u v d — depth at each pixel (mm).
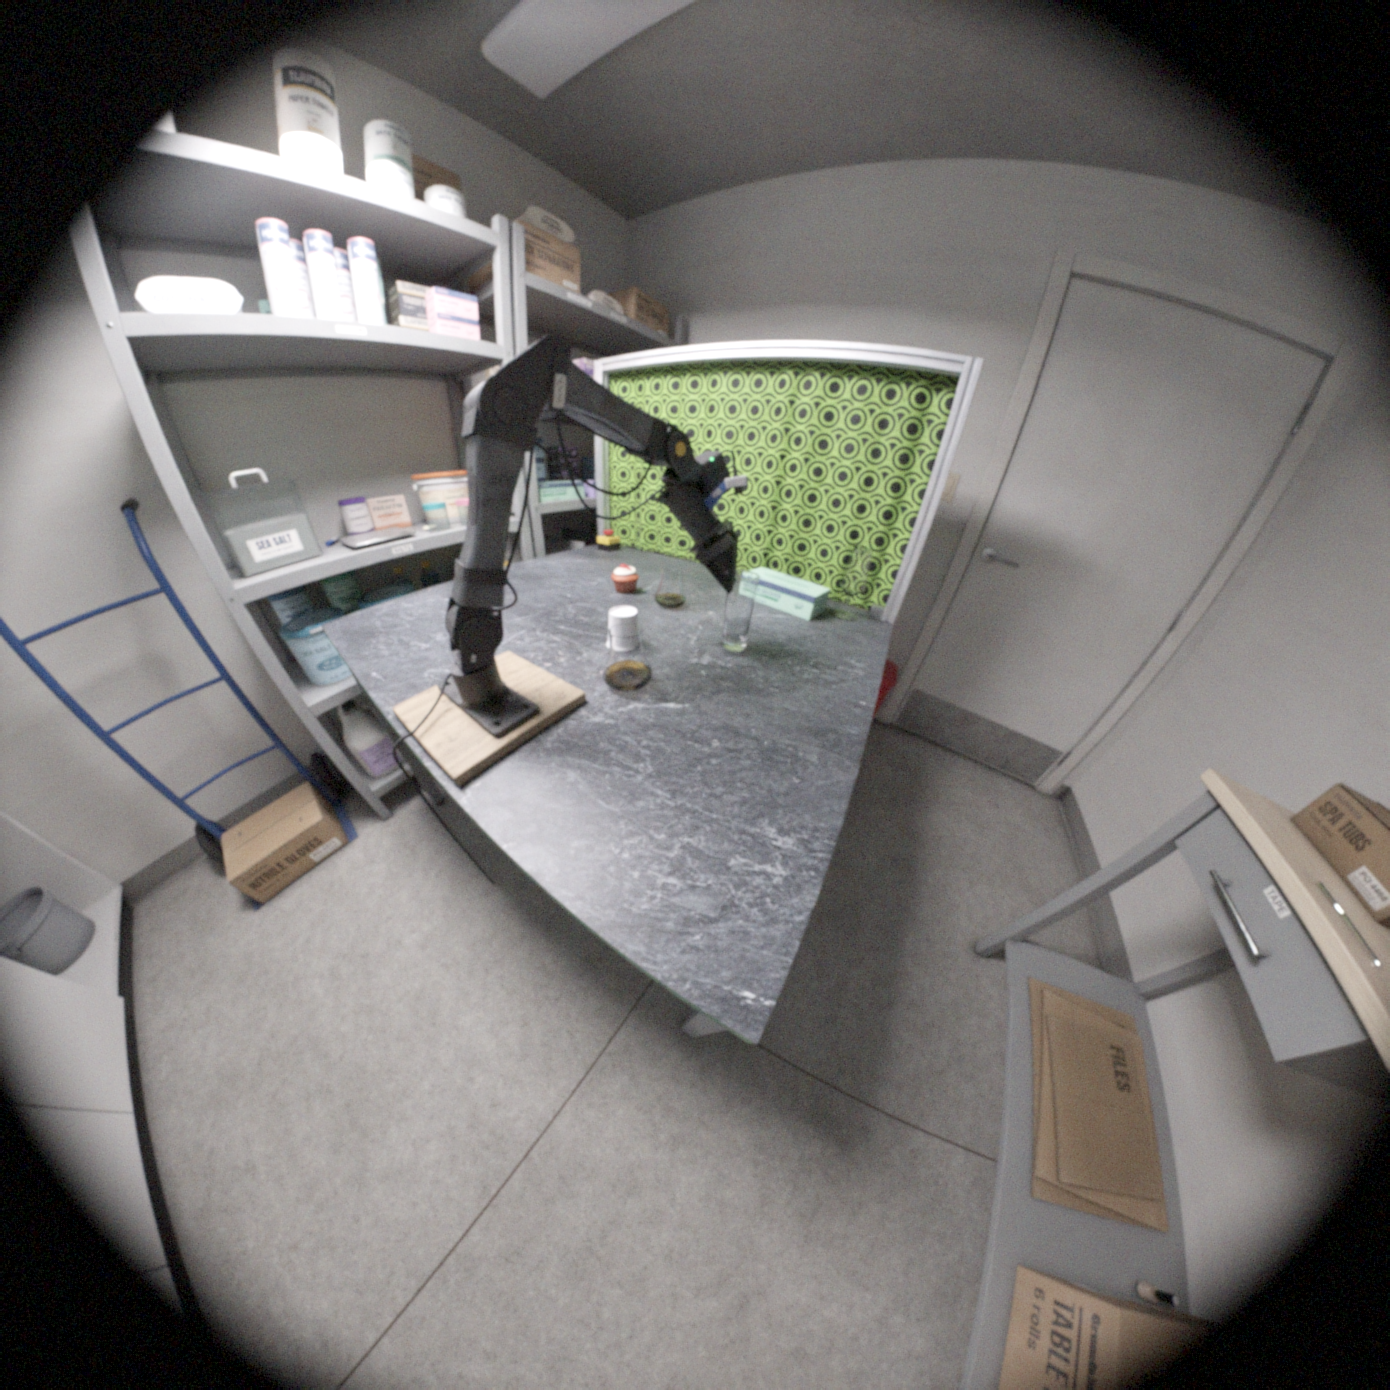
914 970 826
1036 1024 566
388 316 653
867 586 975
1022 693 1335
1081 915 930
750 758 444
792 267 923
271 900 686
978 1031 677
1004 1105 454
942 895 1022
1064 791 1393
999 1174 353
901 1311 244
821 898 1008
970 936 902
